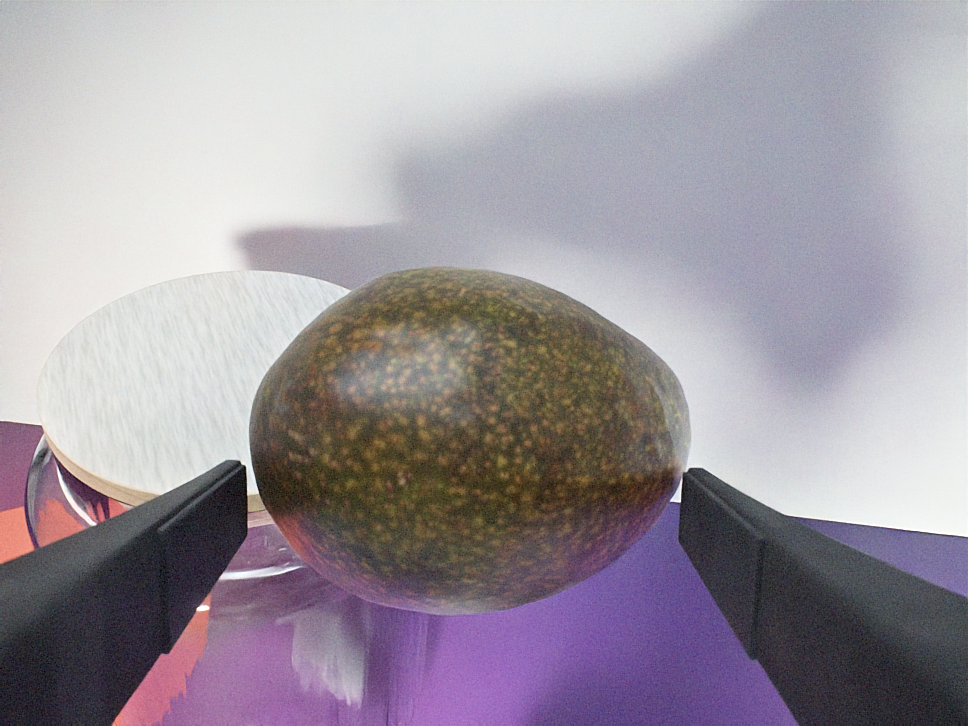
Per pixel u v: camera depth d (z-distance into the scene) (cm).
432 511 13.3
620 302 47.2
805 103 39.5
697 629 48.9
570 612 48.9
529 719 43.2
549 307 15.2
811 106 39.5
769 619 11.8
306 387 13.8
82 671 9.5
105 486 25.4
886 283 45.3
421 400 13.4
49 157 43.7
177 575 12.4
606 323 16.4
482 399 13.6
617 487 14.7
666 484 16.1
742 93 39.3
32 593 9.0
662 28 37.7
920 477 54.3
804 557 11.0
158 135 42.6
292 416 13.8
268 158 43.0
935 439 52.1
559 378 14.3
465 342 13.9
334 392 13.5
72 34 39.6
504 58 39.0
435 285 14.9
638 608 49.6
